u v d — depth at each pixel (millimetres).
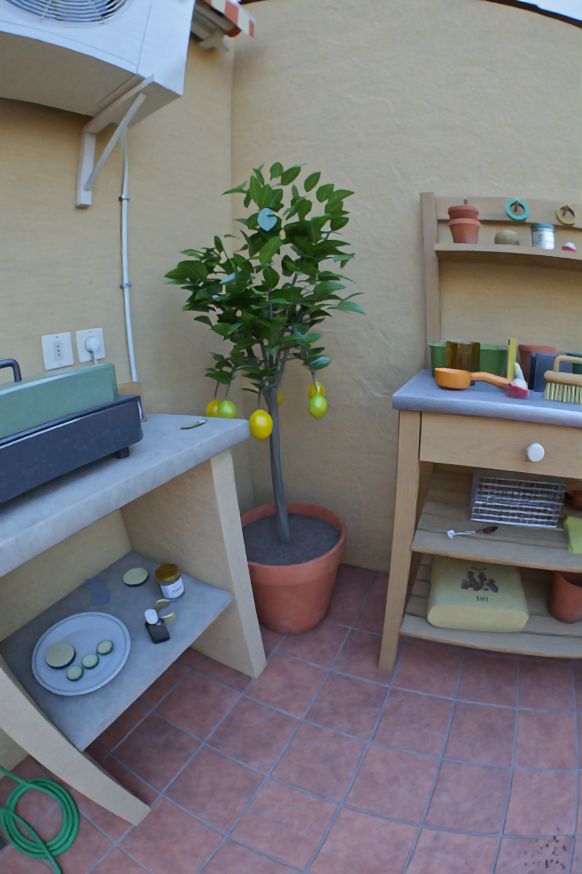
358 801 551
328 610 1227
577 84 485
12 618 593
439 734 706
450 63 642
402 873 352
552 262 725
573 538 702
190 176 943
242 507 1523
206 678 930
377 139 874
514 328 930
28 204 508
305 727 773
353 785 596
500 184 781
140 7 292
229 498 758
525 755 575
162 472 522
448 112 740
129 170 728
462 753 635
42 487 427
